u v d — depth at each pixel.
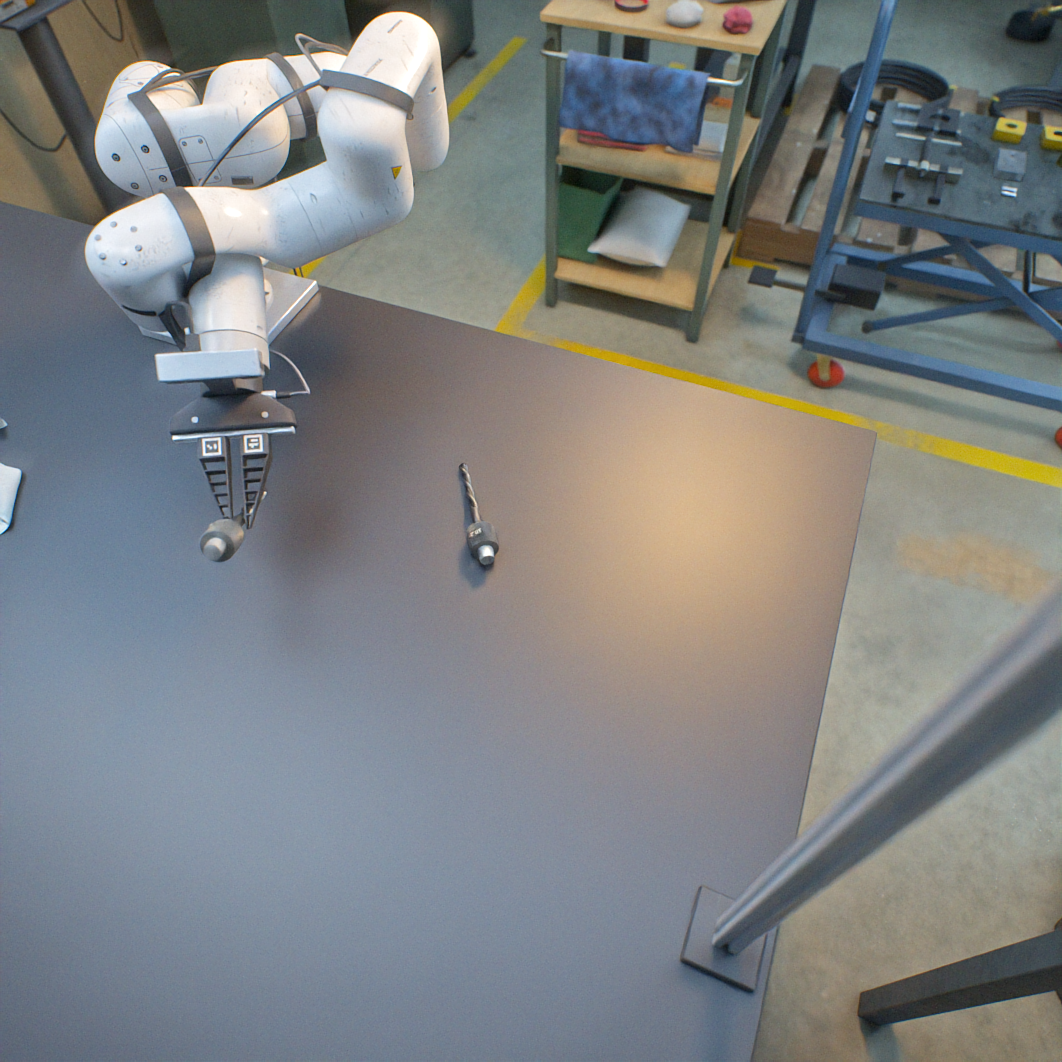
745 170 2.341
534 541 0.882
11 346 1.094
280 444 0.975
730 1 1.847
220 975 0.631
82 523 0.907
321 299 1.145
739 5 1.833
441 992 0.622
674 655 0.795
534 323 2.463
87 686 0.784
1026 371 2.300
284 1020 0.612
